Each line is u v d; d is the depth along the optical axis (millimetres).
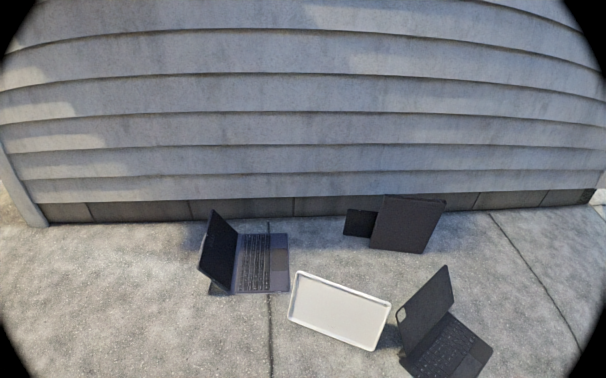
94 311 803
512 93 879
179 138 878
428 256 1035
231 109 833
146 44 701
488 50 785
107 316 796
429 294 752
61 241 1003
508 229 1158
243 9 673
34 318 754
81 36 656
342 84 823
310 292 783
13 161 860
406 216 935
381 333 805
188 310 835
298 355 750
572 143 1026
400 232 984
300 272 766
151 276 919
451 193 1160
